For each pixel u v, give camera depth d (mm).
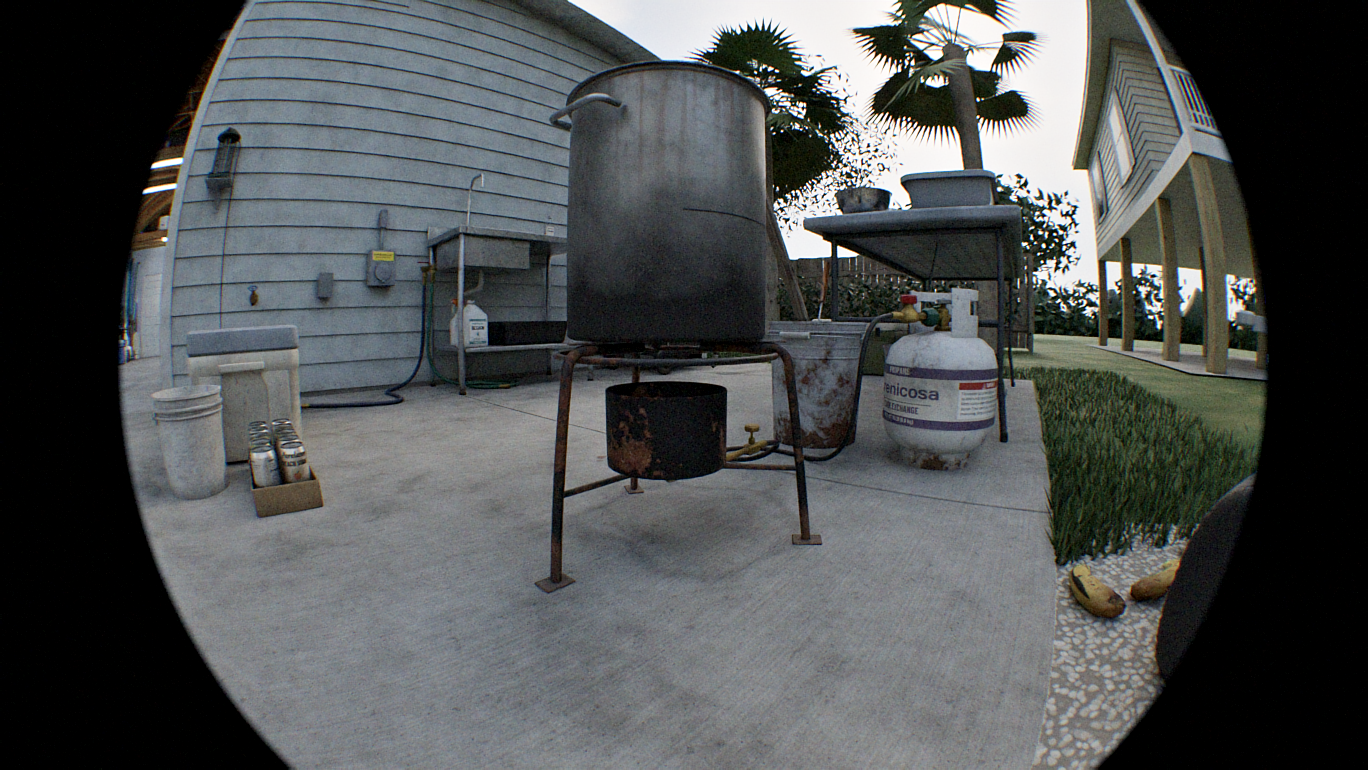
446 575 584
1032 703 283
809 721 342
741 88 615
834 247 1632
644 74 570
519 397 2247
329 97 1845
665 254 593
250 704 186
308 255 1950
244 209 1573
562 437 602
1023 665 348
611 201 599
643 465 680
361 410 1746
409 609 480
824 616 523
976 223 1285
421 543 670
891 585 580
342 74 1867
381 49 2025
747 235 642
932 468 1084
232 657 236
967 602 504
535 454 1259
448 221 2627
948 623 467
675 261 595
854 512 857
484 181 2788
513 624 492
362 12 1820
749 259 649
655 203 586
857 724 328
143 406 1156
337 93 1881
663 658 451
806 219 1599
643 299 599
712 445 706
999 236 1259
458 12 2370
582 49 3247
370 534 667
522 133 2958
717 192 603
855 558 672
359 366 2253
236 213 1533
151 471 562
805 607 547
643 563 676
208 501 584
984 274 2525
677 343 3452
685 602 569
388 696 313
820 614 528
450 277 2676
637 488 1002
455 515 804
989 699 315
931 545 686
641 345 707
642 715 358
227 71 1167
